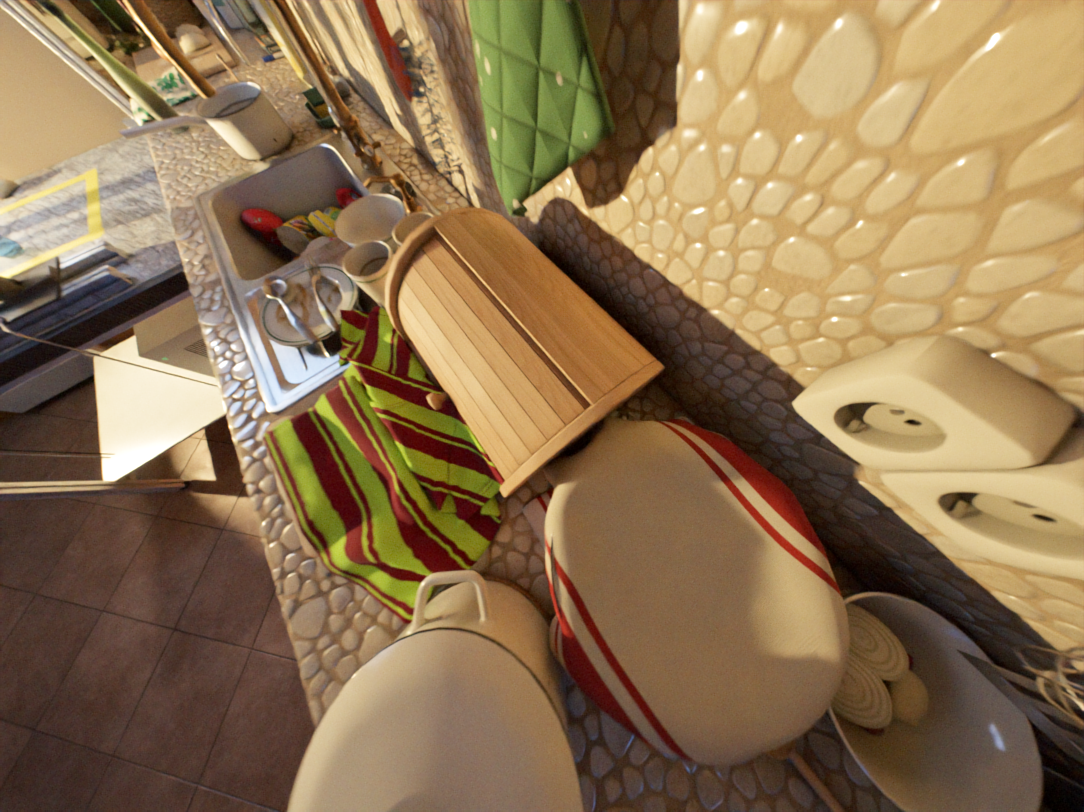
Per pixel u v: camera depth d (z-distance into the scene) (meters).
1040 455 0.108
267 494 0.356
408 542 0.290
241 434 0.388
